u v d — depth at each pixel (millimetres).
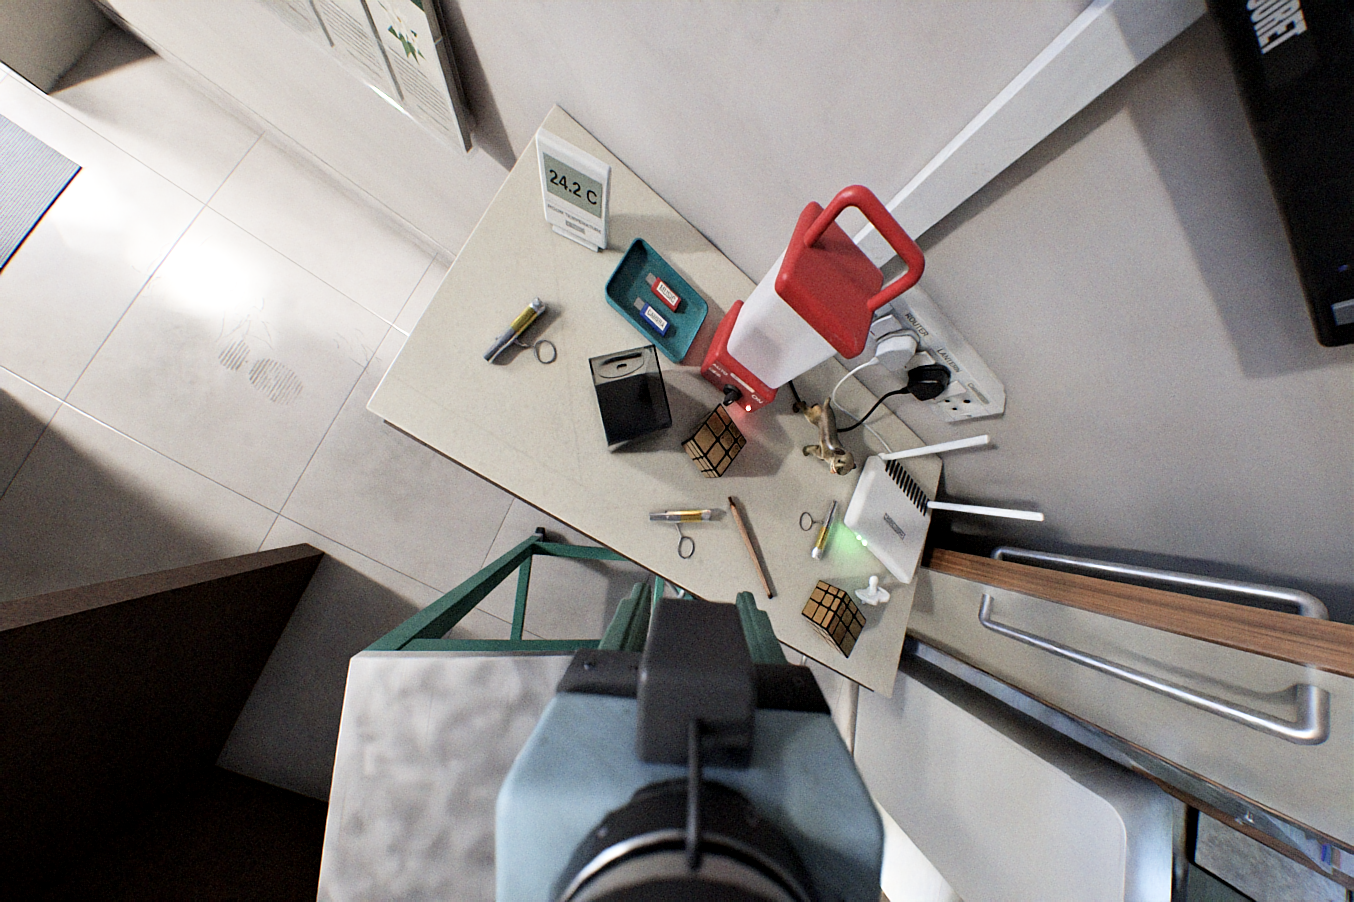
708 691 70
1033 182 232
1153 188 202
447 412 318
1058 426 396
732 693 70
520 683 330
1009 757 944
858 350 243
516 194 353
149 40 744
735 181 351
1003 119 203
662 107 323
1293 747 367
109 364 740
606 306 382
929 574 643
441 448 314
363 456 928
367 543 919
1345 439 245
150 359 771
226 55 642
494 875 310
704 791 60
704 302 409
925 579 682
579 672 98
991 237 274
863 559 499
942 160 237
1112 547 536
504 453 334
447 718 306
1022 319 316
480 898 304
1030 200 241
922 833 1138
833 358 503
